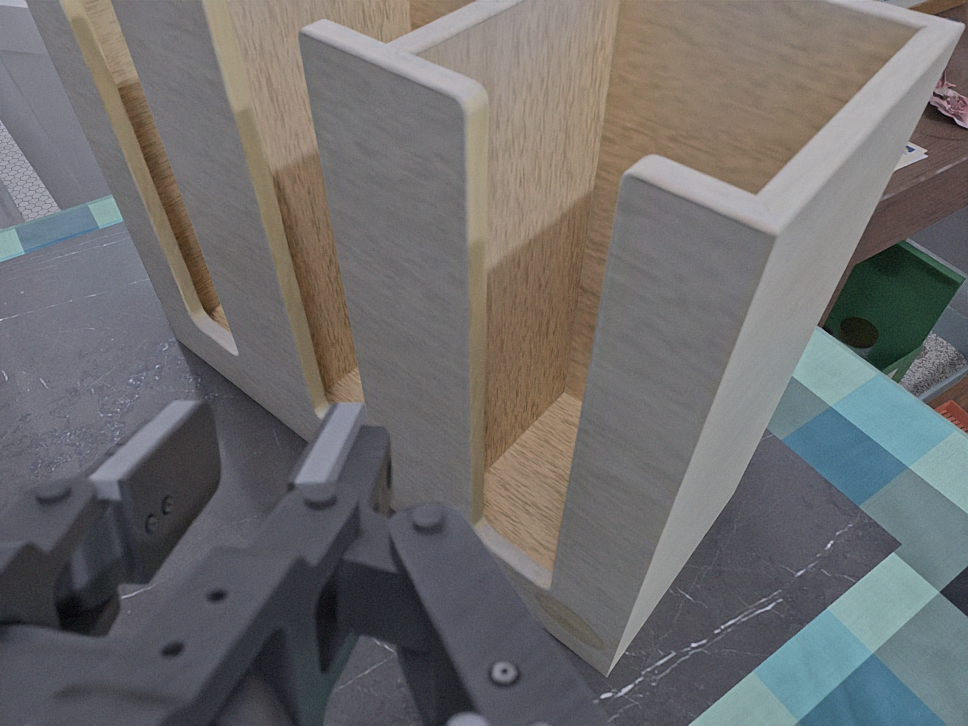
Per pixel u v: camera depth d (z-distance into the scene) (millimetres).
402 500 394
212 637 79
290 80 318
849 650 362
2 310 518
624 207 173
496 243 295
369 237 257
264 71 305
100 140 375
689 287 175
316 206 368
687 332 184
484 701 77
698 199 159
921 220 975
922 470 434
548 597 340
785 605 377
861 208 239
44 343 497
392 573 107
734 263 162
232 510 411
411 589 99
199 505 153
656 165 167
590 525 274
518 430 423
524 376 389
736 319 171
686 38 270
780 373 295
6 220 1451
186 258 463
